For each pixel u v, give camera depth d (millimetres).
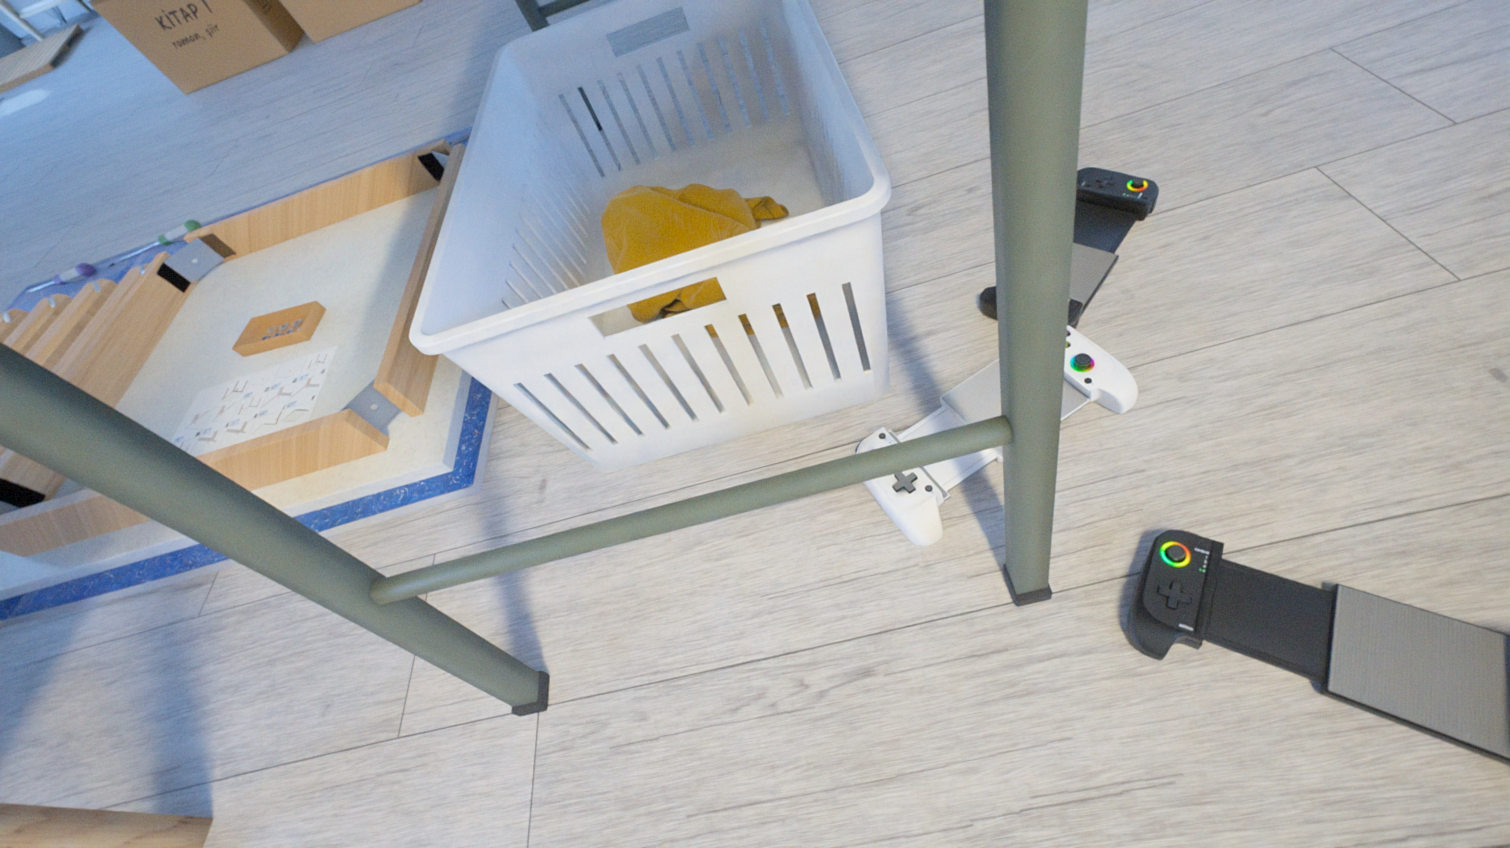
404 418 850
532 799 547
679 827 503
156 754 682
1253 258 658
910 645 534
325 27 2172
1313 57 804
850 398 675
